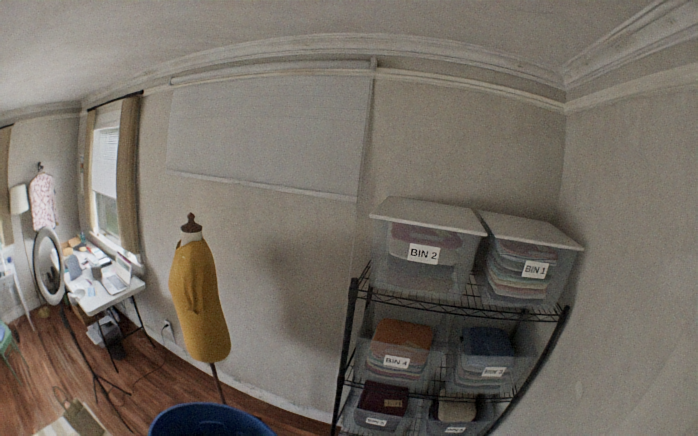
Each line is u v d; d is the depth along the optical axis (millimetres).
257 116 1344
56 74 767
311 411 1646
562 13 455
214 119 1416
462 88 1087
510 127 1065
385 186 1259
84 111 1948
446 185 1188
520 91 994
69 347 1221
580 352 558
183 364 1902
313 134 1283
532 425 599
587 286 663
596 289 598
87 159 1896
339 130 1249
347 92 1213
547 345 757
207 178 1480
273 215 1432
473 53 1022
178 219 1642
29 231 1327
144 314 2056
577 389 463
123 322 2096
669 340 126
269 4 810
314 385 1593
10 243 856
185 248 1067
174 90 1480
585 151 796
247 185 1412
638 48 267
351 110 1221
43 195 1466
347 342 950
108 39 735
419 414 1380
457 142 1143
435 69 1108
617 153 554
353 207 1314
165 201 1655
